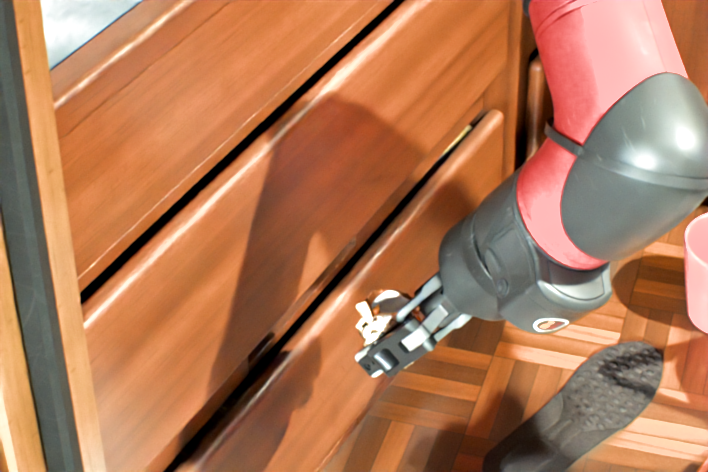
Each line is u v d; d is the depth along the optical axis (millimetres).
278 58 1154
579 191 950
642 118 921
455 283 1071
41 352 733
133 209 1029
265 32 1124
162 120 1031
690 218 1776
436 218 1484
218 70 1079
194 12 1012
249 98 1131
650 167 918
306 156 1195
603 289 1016
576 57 955
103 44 956
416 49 1329
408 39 1307
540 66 1652
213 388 1162
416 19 1311
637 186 925
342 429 1418
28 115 667
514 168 1719
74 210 966
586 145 939
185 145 1067
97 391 1011
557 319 1014
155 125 1025
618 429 1492
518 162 1726
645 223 944
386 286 1417
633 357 1578
